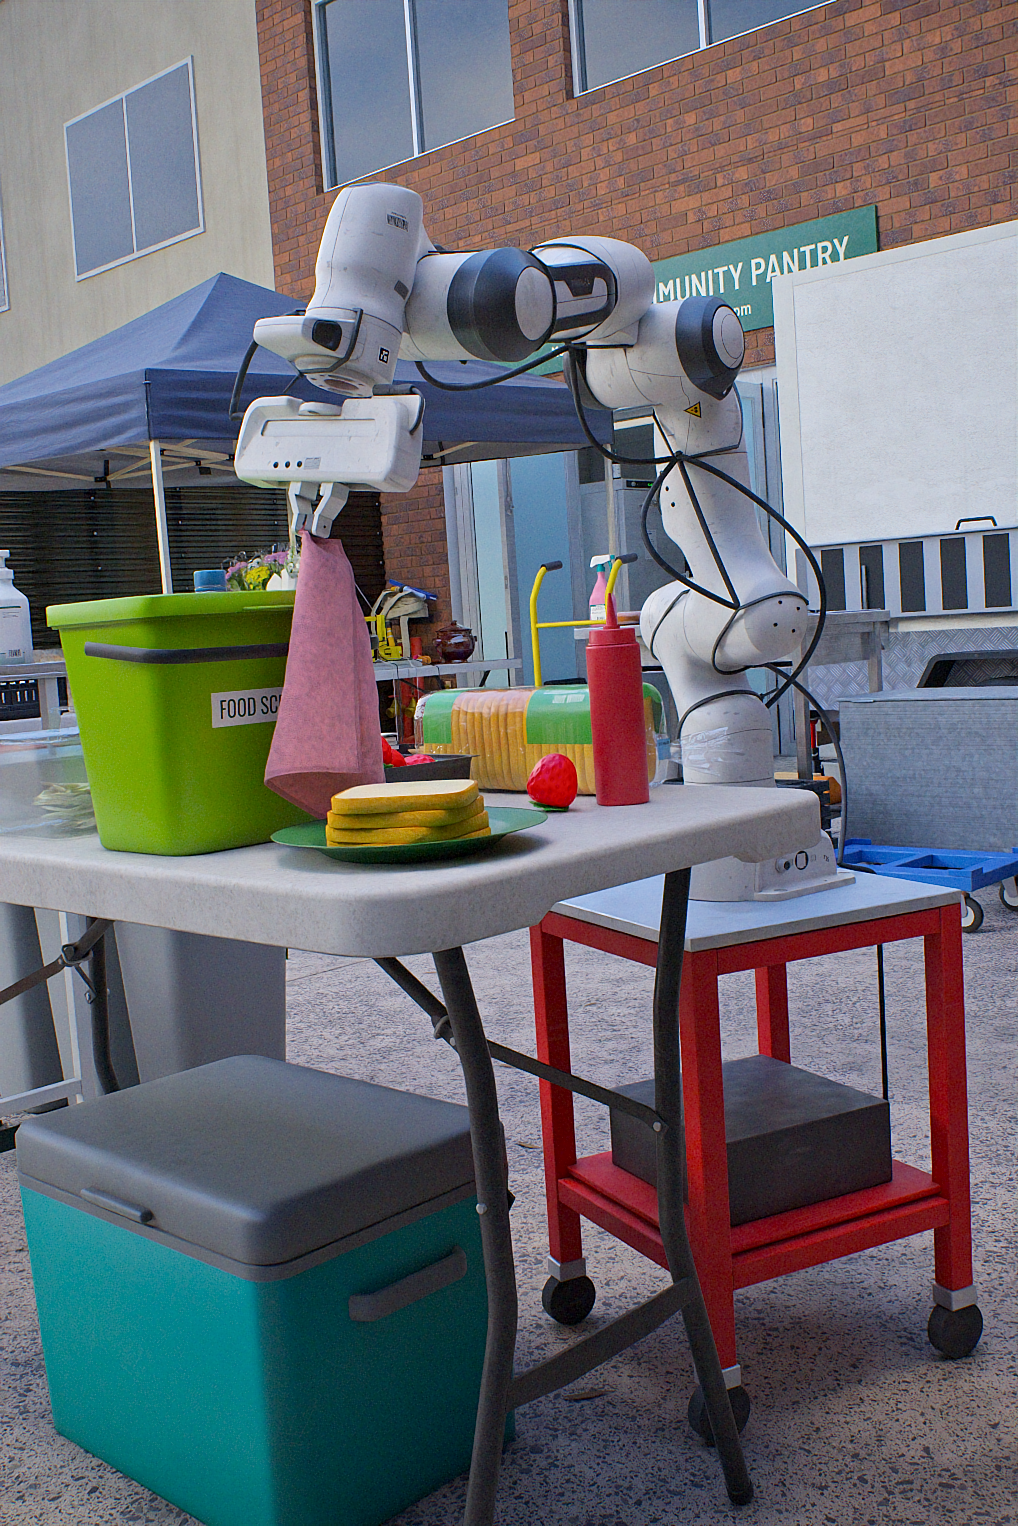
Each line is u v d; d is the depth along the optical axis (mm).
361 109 11575
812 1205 1761
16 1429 1779
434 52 10987
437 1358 1593
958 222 8271
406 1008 3710
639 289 1609
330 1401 1485
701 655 1799
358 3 11474
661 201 9615
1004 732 4663
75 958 1927
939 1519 1487
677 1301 1438
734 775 1782
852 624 5287
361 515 11894
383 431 1271
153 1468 1617
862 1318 1931
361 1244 1507
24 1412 1819
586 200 10036
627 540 10508
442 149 10884
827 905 1721
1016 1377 1753
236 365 6979
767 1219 1729
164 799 1290
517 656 9970
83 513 9827
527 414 8035
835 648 5251
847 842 4757
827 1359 1830
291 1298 1445
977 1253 2100
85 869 1311
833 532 7029
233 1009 2661
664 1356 1866
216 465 10214
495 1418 1257
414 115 11139
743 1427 1665
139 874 1253
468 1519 1251
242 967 2670
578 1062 3159
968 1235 1797
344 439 1298
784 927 1650
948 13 8170
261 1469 1469
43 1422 1793
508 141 10437
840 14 8613
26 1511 1603
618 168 9819
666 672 1840
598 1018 3501
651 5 9640
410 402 1277
